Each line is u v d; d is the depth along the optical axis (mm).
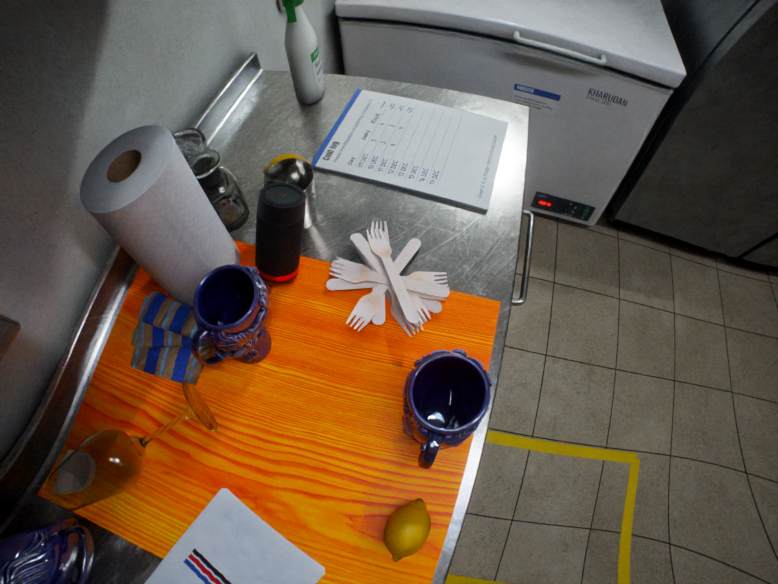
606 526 1084
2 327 168
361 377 492
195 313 423
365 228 594
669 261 1543
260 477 437
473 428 377
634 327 1417
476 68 1120
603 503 1124
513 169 638
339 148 662
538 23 944
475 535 1122
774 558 1023
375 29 1088
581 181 1386
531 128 1258
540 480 1191
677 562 1016
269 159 669
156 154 371
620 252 1575
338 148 662
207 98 702
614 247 1587
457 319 521
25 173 376
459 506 417
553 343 1414
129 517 406
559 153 1310
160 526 402
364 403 477
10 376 402
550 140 1274
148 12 478
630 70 918
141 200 350
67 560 352
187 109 655
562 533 1093
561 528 1101
